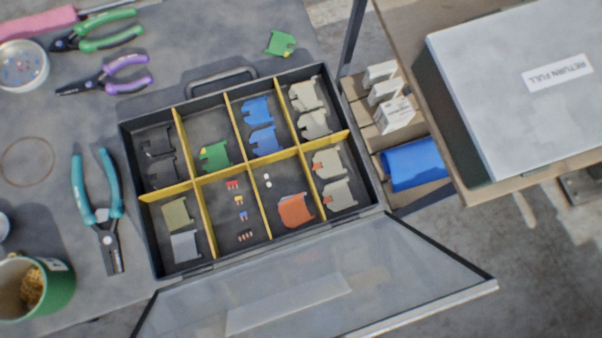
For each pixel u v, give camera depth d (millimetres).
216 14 682
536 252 1339
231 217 588
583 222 1368
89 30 663
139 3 1560
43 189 598
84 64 652
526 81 537
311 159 613
